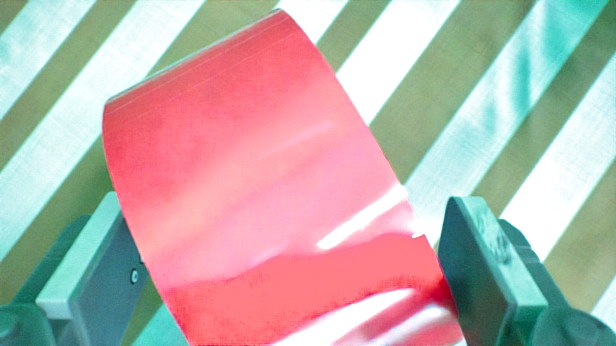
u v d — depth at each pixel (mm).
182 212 94
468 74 203
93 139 204
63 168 203
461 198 110
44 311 80
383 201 93
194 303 92
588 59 202
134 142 102
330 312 96
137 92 116
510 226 108
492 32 204
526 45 203
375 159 93
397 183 93
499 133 200
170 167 97
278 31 110
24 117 206
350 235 93
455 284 109
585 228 195
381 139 201
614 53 202
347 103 96
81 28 209
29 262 200
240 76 104
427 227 197
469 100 202
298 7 208
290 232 93
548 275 94
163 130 102
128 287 104
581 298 193
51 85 207
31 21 210
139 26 209
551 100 201
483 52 204
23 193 203
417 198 198
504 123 200
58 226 201
